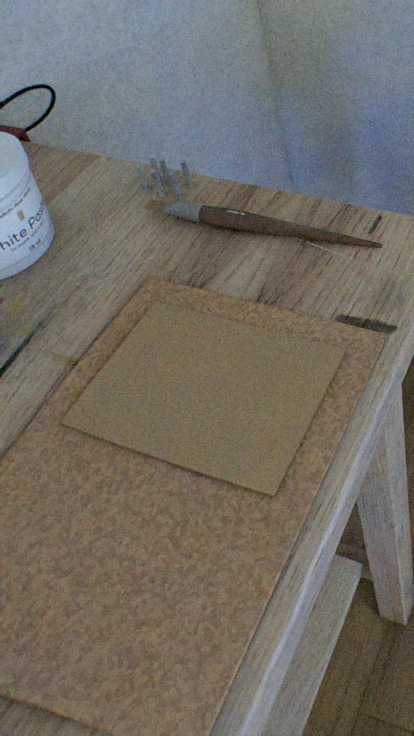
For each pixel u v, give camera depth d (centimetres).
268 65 126.0
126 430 37.5
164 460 36.1
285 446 36.5
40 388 40.4
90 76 82.2
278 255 49.0
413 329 43.6
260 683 28.4
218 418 38.0
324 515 34.2
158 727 26.8
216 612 30.3
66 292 46.6
